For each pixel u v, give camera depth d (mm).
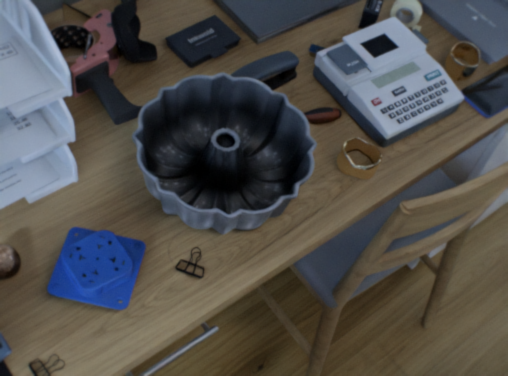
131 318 991
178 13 1356
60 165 1106
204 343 1778
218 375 1736
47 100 942
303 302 1878
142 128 1059
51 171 1094
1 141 1001
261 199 1123
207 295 1025
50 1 1327
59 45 1247
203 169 1093
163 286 1025
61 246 1041
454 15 1417
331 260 1411
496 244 2063
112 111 1140
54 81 956
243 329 1813
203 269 1036
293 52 1334
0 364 928
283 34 1359
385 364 1807
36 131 1018
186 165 1138
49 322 973
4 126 1016
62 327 971
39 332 963
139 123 1062
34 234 1047
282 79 1279
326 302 1381
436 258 2009
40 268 1017
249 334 1807
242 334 1805
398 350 1833
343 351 1813
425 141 1247
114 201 1097
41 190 1075
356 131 1241
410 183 1204
